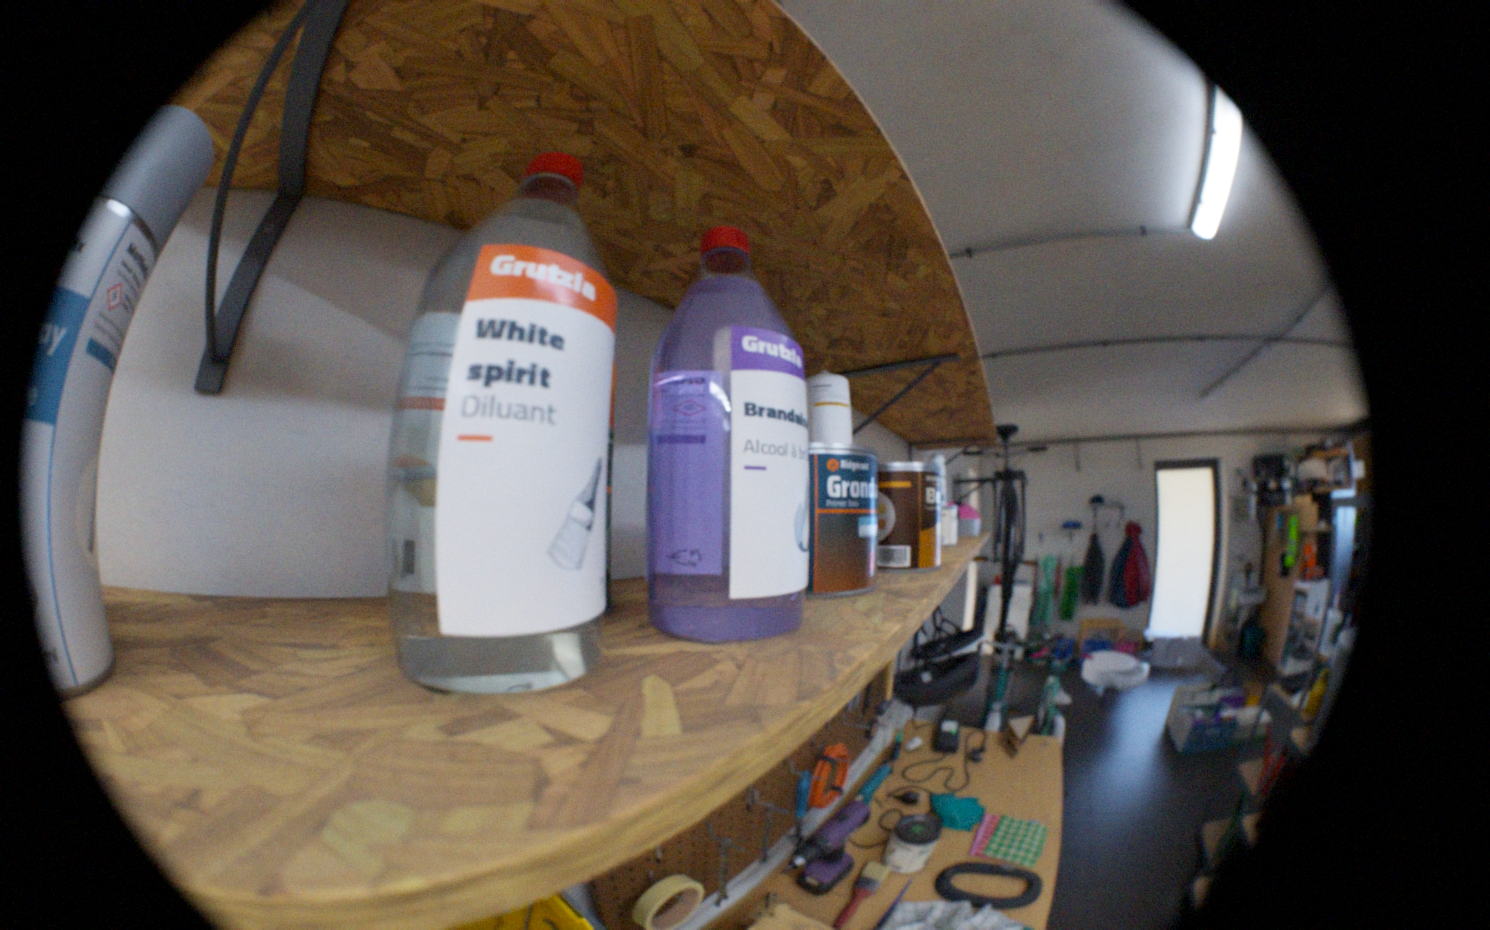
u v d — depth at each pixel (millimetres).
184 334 89
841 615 214
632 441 364
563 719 95
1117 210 449
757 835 462
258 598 134
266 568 145
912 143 536
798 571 180
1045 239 692
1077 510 3068
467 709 91
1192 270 446
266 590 143
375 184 154
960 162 548
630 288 356
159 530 84
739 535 167
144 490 75
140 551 70
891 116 473
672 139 170
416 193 178
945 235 837
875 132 147
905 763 900
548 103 130
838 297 359
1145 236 455
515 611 102
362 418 198
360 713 72
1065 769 1259
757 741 89
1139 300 760
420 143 134
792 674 132
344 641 118
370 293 192
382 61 60
